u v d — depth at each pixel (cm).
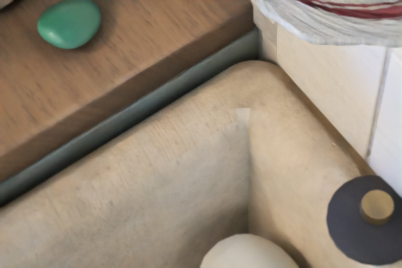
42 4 70.9
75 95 66.9
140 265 76.6
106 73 67.7
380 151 64.6
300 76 69.6
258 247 73.2
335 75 64.3
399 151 62.1
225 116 70.6
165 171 69.3
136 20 70.0
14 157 65.9
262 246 73.4
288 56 69.6
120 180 68.1
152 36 69.2
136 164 68.5
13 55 68.7
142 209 70.1
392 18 33.2
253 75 72.0
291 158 69.2
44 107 66.4
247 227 84.5
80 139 69.4
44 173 69.7
